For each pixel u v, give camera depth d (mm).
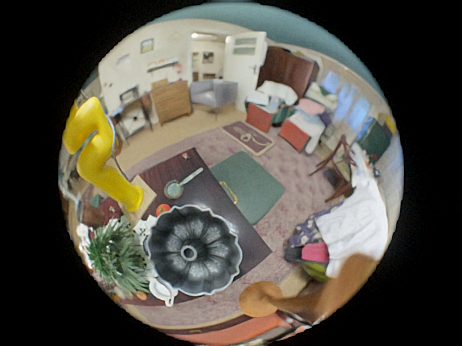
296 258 513
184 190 386
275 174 1223
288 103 1423
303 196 1081
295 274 571
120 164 1071
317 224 503
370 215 130
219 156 1294
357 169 555
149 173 407
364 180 282
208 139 1465
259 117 1595
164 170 426
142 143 1357
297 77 1311
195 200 369
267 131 1699
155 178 397
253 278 584
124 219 263
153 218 303
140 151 1251
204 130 1601
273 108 1468
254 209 548
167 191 365
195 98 1567
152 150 1277
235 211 362
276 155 1419
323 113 1085
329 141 1895
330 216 435
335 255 205
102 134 103
